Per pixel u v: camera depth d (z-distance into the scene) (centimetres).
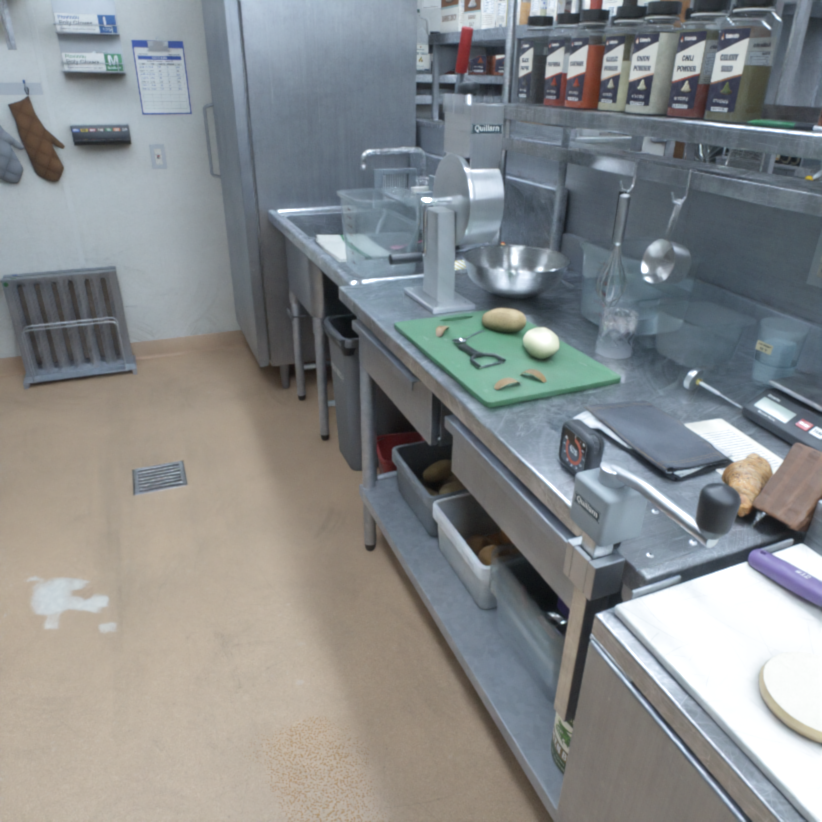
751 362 140.1
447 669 177.9
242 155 274.4
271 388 333.5
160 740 157.0
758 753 57.2
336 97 278.9
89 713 163.1
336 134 285.4
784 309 140.9
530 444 106.9
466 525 185.2
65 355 335.4
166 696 168.1
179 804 143.2
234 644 184.1
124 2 293.6
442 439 146.0
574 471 98.1
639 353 143.4
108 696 167.7
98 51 297.4
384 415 257.5
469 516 184.4
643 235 176.9
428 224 165.7
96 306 331.3
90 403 314.6
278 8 256.4
